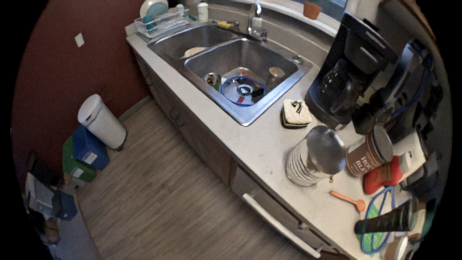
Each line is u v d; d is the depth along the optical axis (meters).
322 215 0.246
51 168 0.574
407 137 0.188
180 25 0.747
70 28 0.316
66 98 0.632
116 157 1.176
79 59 0.589
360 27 0.151
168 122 1.443
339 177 0.296
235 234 0.917
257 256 0.807
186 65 0.531
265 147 0.340
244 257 0.804
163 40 0.681
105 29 0.648
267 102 0.415
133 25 0.761
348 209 0.244
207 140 0.563
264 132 0.362
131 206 0.943
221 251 0.830
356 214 0.231
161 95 0.869
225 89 0.695
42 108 0.351
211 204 1.045
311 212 0.253
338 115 0.355
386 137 0.207
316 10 0.401
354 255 0.159
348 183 0.284
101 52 0.759
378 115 0.270
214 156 0.668
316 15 0.428
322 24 0.443
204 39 0.880
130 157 1.198
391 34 0.178
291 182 0.294
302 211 0.256
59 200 0.475
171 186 1.098
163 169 1.172
